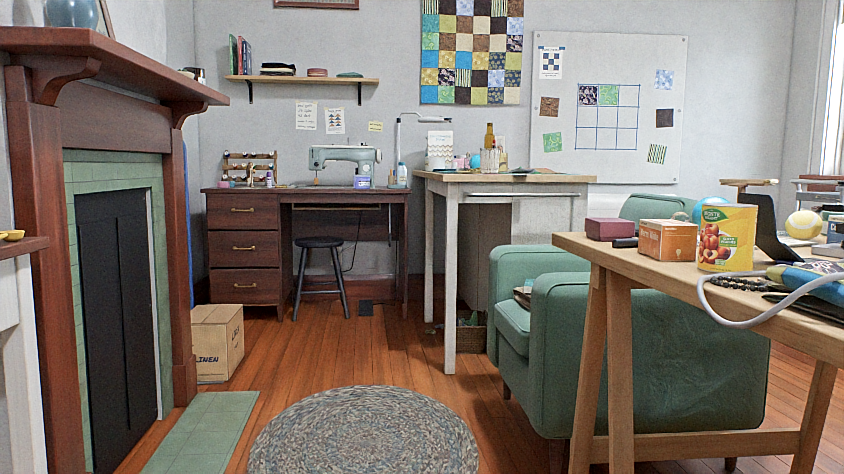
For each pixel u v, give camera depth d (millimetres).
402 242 3393
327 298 3760
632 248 1105
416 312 3473
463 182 2350
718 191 3959
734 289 743
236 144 3596
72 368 1298
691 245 958
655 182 3872
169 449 1786
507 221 2465
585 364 1307
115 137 1542
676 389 1580
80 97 1352
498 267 2069
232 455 1760
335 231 3684
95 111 1428
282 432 1904
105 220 1584
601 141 3798
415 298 3820
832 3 3519
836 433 1934
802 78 3787
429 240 3190
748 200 926
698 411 1594
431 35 3593
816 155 3650
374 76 3627
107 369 1588
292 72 3457
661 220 1026
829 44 3543
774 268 675
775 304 664
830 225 1156
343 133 3652
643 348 1554
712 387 1588
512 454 1778
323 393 2231
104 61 1224
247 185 3573
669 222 991
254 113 3583
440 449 1795
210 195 3083
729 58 3845
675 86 3800
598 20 3724
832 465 1726
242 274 3155
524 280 2068
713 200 1312
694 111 3868
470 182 2353
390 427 1943
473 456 1759
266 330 3078
